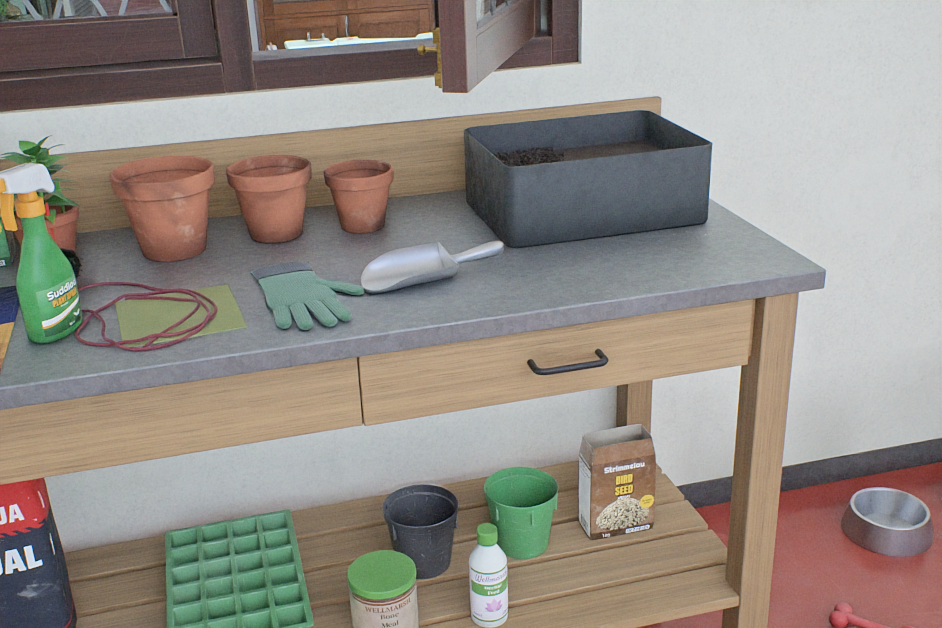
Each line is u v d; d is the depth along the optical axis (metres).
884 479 2.456
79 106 1.727
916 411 2.442
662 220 1.677
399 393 1.443
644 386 2.127
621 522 1.912
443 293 1.482
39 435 1.338
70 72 1.728
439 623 1.725
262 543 1.856
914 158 2.176
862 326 2.307
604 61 1.922
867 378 2.367
